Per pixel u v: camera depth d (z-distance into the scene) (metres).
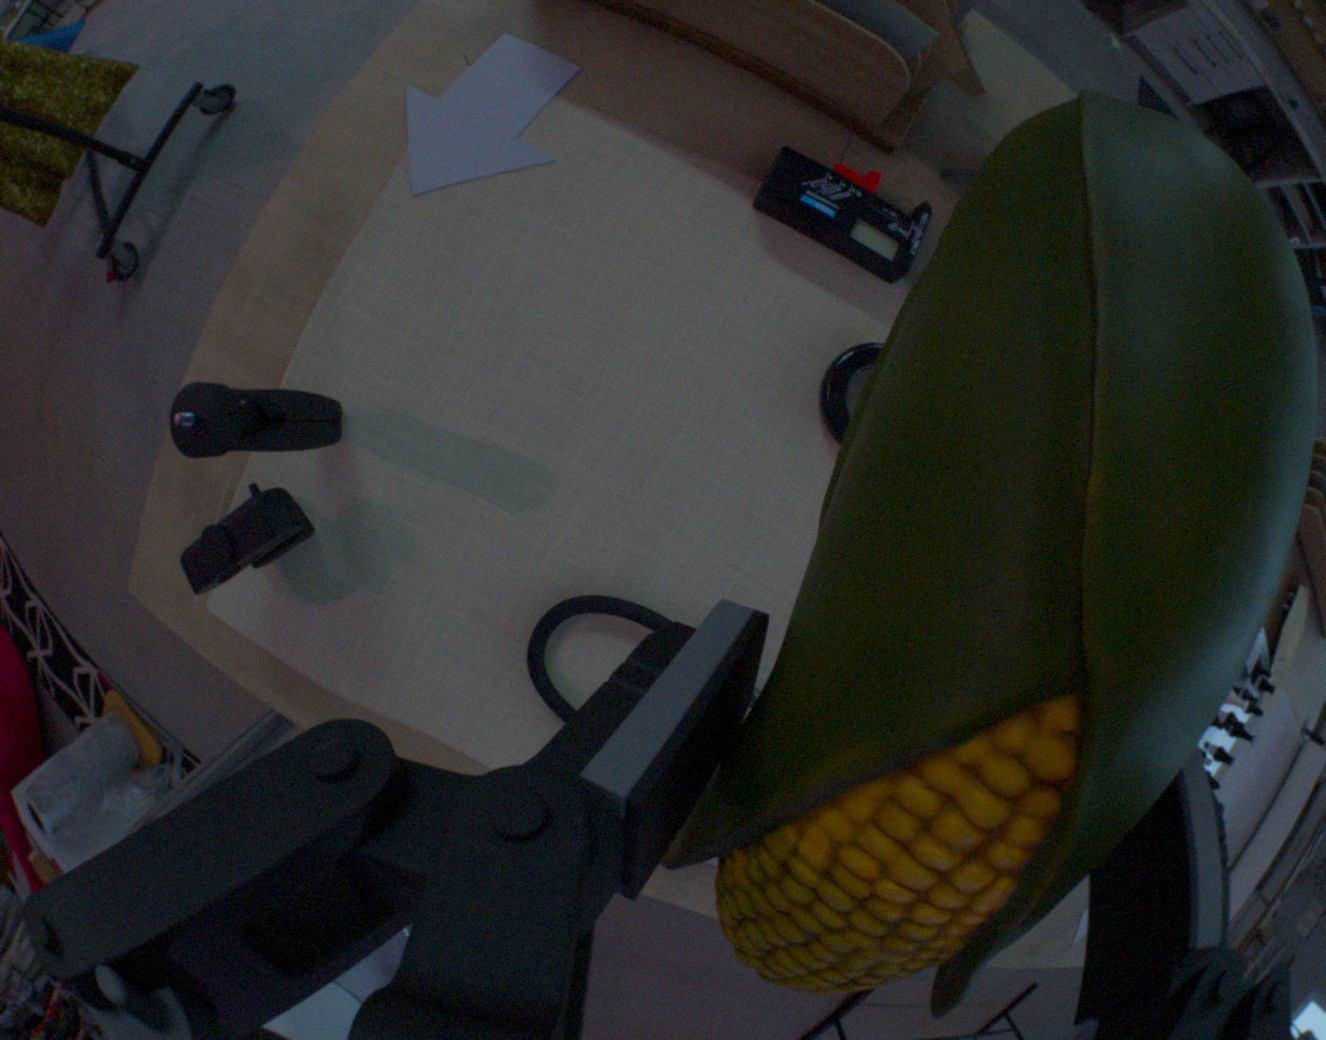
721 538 0.345
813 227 0.302
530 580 0.341
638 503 0.338
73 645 1.186
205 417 0.183
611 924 1.440
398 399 0.318
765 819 0.056
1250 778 0.464
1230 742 0.401
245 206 1.052
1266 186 0.996
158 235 1.028
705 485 0.339
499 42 0.281
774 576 0.351
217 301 0.296
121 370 1.083
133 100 0.879
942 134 0.310
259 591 0.331
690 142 0.304
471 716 0.354
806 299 0.324
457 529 0.333
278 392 0.237
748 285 0.321
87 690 1.214
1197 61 0.748
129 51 0.765
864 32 0.216
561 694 0.355
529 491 0.333
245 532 0.257
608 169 0.304
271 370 0.309
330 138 0.284
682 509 0.340
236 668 0.339
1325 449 0.320
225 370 0.305
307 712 0.347
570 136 0.298
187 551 0.257
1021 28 1.069
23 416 1.041
